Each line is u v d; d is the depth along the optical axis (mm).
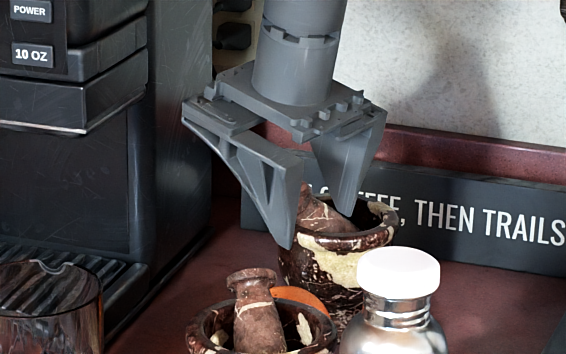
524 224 1290
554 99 1334
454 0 1339
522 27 1323
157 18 1156
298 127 972
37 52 1032
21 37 1036
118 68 1093
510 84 1345
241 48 1402
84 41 1039
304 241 1128
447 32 1351
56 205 1222
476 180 1293
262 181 1001
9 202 1236
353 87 1405
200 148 1296
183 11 1210
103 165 1194
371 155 1045
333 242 1120
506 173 1353
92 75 1049
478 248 1313
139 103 1167
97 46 1051
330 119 990
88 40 1043
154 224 1212
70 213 1220
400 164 1328
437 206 1314
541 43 1321
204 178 1317
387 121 1404
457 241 1318
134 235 1209
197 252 1335
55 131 1057
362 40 1386
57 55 1032
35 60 1035
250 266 1307
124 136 1178
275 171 988
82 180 1205
